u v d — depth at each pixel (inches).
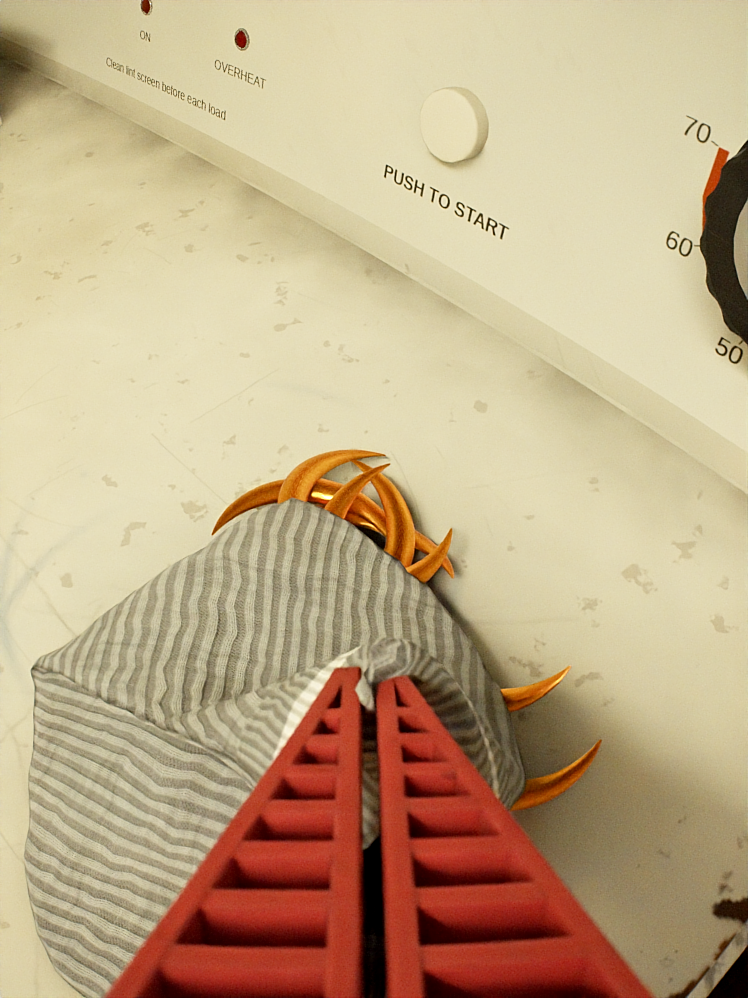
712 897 7.72
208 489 10.97
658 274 10.17
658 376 10.81
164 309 13.04
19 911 7.98
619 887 7.88
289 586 8.90
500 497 10.66
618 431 11.18
